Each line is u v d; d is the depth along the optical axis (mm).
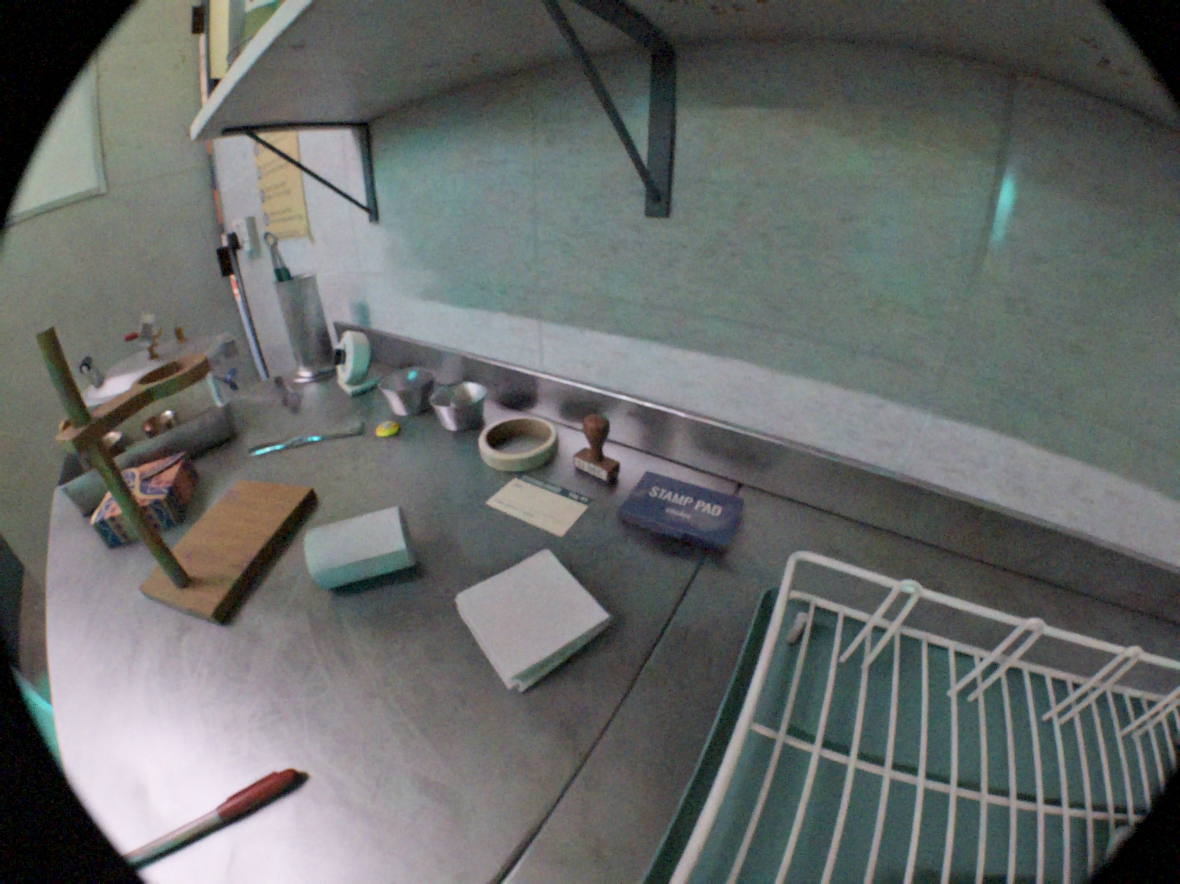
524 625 242
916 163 222
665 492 370
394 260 546
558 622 246
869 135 229
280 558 288
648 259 363
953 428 288
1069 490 247
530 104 340
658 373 414
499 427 457
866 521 350
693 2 183
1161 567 196
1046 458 251
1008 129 176
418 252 512
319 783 155
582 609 255
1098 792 115
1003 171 192
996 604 261
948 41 154
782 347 339
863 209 257
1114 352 191
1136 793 99
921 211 236
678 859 144
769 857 141
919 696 206
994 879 101
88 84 375
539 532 340
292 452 423
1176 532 189
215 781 136
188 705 167
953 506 299
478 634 237
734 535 343
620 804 169
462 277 491
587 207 367
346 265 620
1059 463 245
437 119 396
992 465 280
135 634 193
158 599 218
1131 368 186
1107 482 224
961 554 311
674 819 151
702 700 220
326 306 720
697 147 294
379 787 162
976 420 275
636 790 175
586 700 220
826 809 158
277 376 620
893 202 243
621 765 187
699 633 261
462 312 519
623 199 346
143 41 443
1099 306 188
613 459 405
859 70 209
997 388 257
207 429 407
